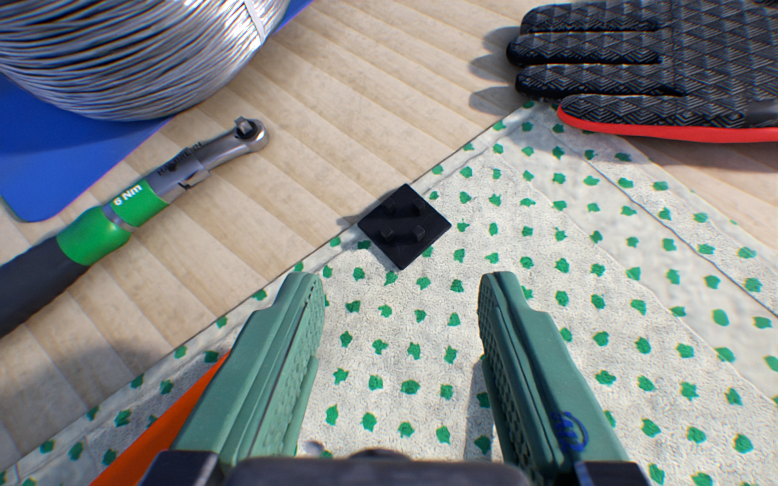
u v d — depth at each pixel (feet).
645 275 0.586
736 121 0.575
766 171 0.640
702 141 0.627
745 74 0.596
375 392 0.559
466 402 0.541
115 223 0.658
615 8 0.718
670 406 0.514
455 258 0.627
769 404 0.504
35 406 0.609
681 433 0.501
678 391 0.520
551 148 0.691
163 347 0.626
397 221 0.650
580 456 0.212
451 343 0.575
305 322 0.343
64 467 0.562
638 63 0.669
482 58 0.802
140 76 0.654
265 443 0.264
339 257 0.649
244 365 0.284
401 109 0.771
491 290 0.372
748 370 0.522
